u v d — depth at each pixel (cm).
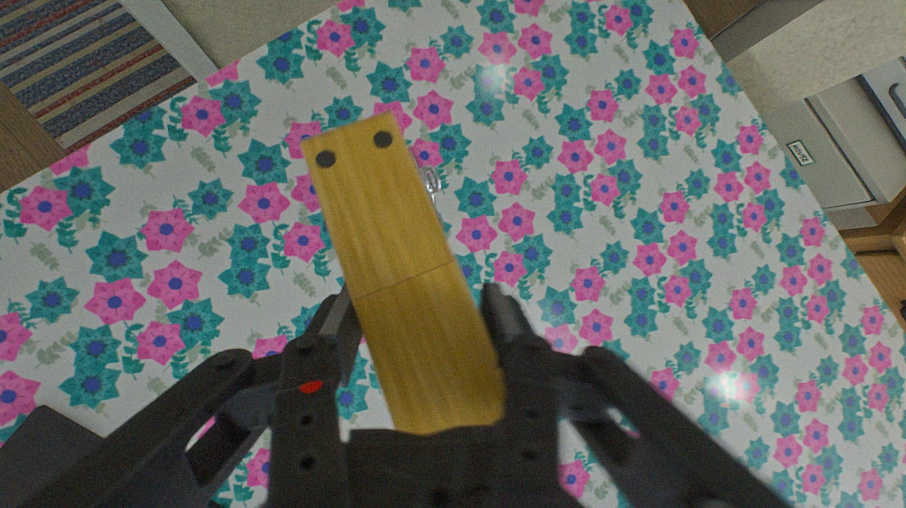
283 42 40.0
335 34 41.2
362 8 42.0
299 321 38.5
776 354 50.3
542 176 45.1
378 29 42.2
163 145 37.0
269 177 38.8
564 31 47.1
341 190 12.3
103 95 114.6
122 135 36.4
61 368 34.1
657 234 47.8
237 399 8.0
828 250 53.4
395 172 12.5
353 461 6.1
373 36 42.1
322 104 40.4
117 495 5.4
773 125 89.3
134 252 35.9
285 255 38.6
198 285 36.8
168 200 36.8
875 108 81.9
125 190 36.1
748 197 51.1
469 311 11.1
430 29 43.5
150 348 35.6
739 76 57.7
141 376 35.3
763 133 52.4
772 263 51.2
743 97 52.1
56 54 112.8
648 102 48.9
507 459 5.6
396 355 10.7
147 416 6.6
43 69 111.9
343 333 9.9
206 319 36.7
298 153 39.6
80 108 113.1
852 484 51.4
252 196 38.4
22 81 110.6
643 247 47.3
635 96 48.6
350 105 41.0
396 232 11.9
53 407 33.8
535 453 5.7
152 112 37.0
